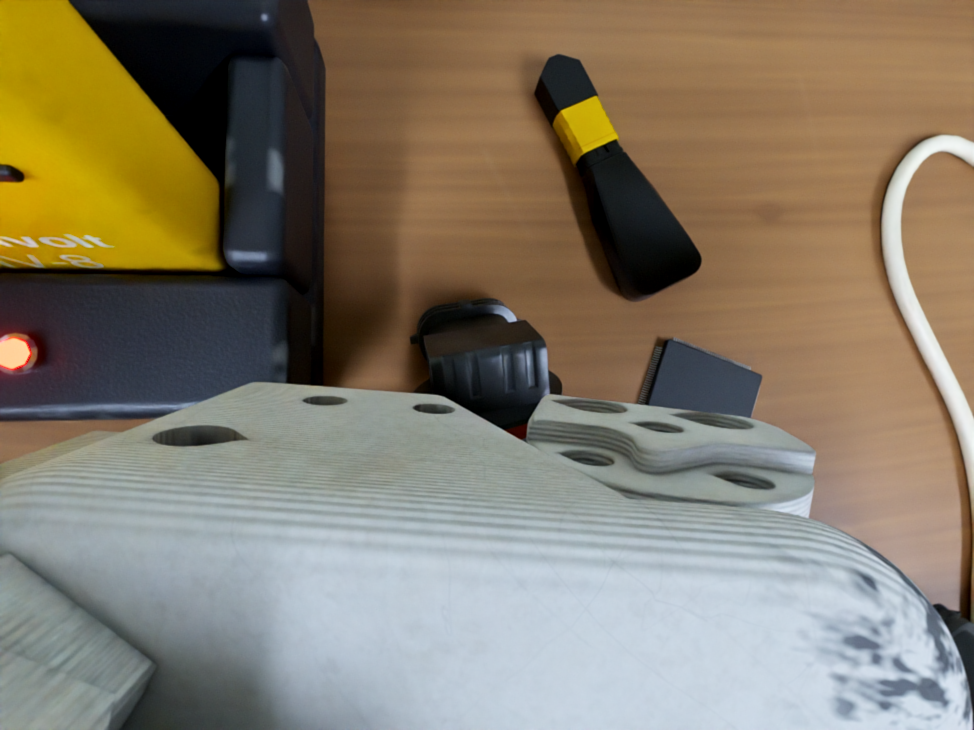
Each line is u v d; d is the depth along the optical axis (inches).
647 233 5.06
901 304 5.64
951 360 5.76
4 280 3.34
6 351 3.19
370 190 5.11
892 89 5.97
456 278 5.14
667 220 5.10
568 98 5.12
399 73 5.25
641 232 5.06
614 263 5.13
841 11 5.97
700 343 5.41
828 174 5.77
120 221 2.80
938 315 5.79
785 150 5.73
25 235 2.94
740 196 5.61
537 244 5.28
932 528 5.56
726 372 5.29
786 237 5.64
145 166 2.60
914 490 5.57
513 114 5.36
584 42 5.53
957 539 5.59
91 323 3.38
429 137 5.23
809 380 5.53
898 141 5.92
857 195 5.79
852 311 5.66
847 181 5.79
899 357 5.69
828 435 5.50
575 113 5.11
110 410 3.36
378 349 4.99
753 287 5.54
